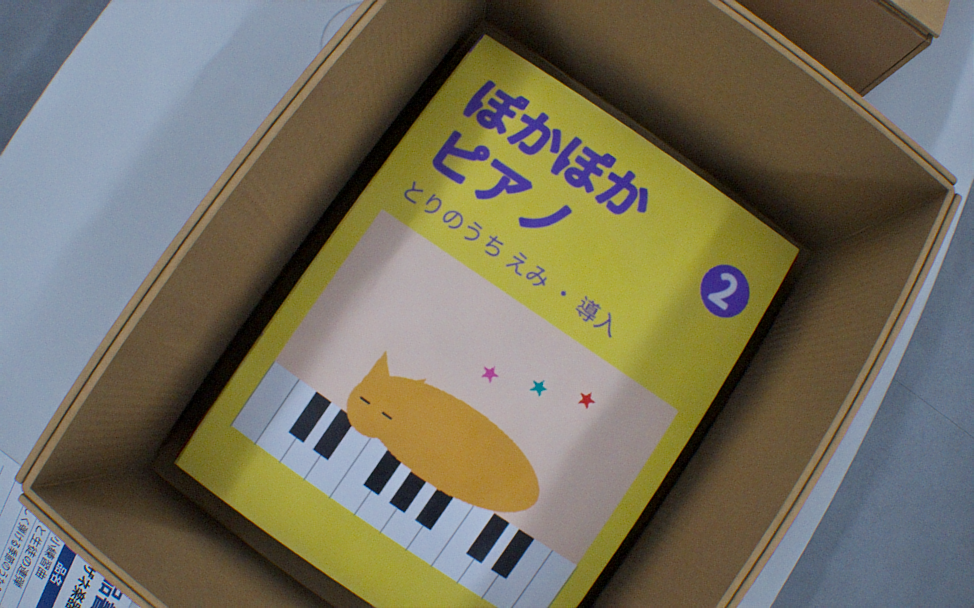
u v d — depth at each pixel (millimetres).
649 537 448
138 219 495
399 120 500
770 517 323
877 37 393
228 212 339
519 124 466
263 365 437
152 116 505
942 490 1194
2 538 456
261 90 512
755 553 315
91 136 501
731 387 491
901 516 1185
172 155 502
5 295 482
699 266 458
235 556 424
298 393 436
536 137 465
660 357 449
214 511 464
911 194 373
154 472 461
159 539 366
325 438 433
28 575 453
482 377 443
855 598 1160
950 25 550
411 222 454
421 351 443
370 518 428
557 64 513
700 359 450
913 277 337
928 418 1212
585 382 445
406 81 457
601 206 461
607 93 505
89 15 1248
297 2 522
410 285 448
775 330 481
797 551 482
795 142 410
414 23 400
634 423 443
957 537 1183
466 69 469
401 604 421
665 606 359
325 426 434
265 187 362
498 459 436
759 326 498
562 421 441
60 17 1245
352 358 441
